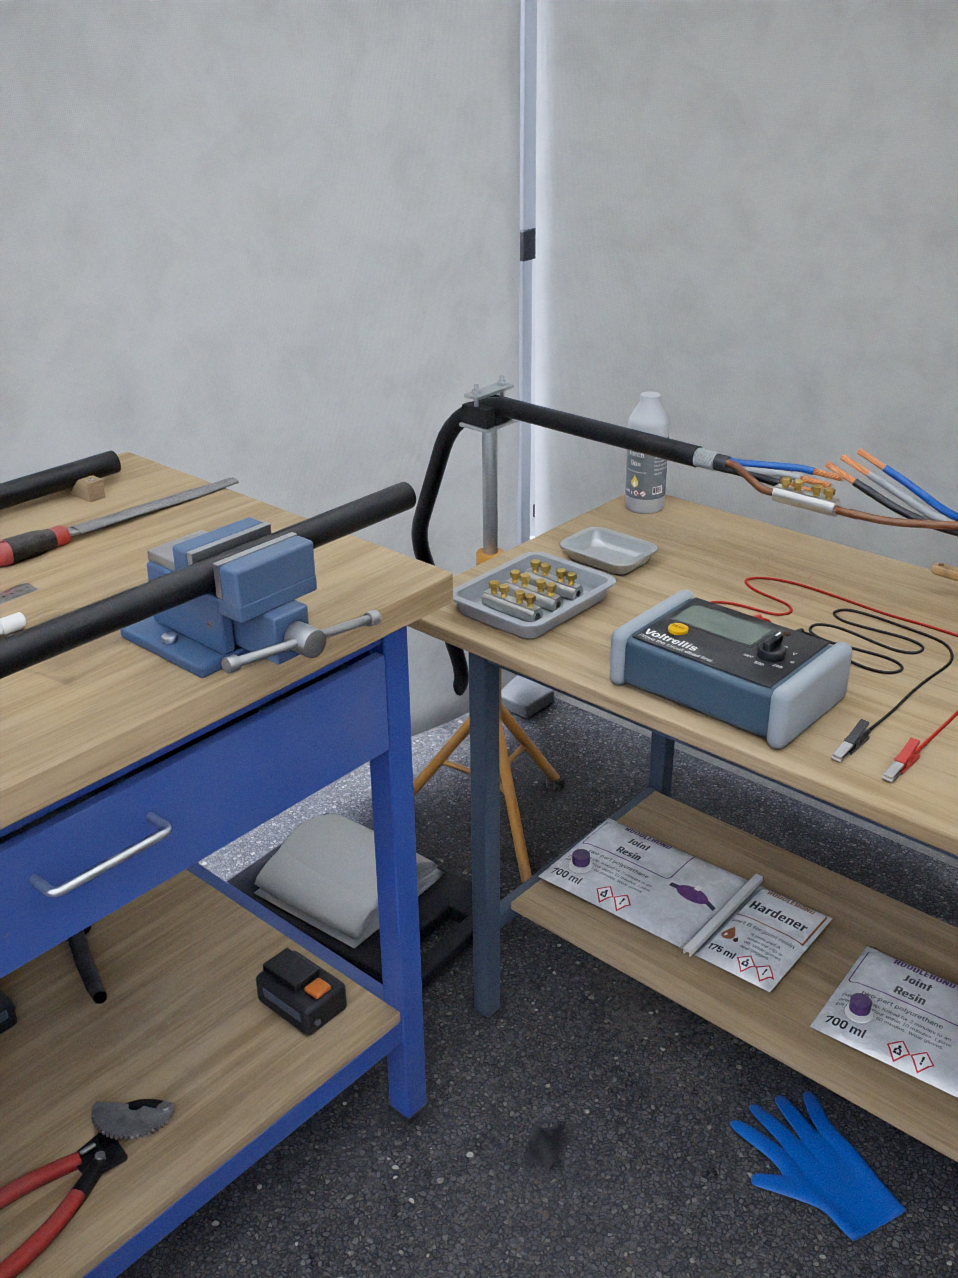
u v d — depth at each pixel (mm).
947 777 1383
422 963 2119
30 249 1720
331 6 1976
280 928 1946
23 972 1841
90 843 1229
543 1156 1804
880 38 1909
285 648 1215
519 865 2317
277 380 2115
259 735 1361
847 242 2055
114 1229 1468
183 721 1232
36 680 1263
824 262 2093
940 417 2055
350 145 2084
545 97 2338
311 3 1946
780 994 1809
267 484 2168
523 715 2849
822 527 2275
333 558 1518
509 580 1770
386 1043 1761
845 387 2147
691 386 2351
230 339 2017
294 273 2074
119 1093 1643
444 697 2689
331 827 2327
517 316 2515
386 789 1593
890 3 1883
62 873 1215
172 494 1705
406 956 1724
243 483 2127
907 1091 1654
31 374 1776
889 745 1440
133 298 1862
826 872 2050
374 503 1362
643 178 2261
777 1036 1738
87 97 1717
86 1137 1582
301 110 1989
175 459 2006
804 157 2052
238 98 1896
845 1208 1735
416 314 2313
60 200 1731
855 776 1386
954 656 1624
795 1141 1828
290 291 2079
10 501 1625
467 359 2446
